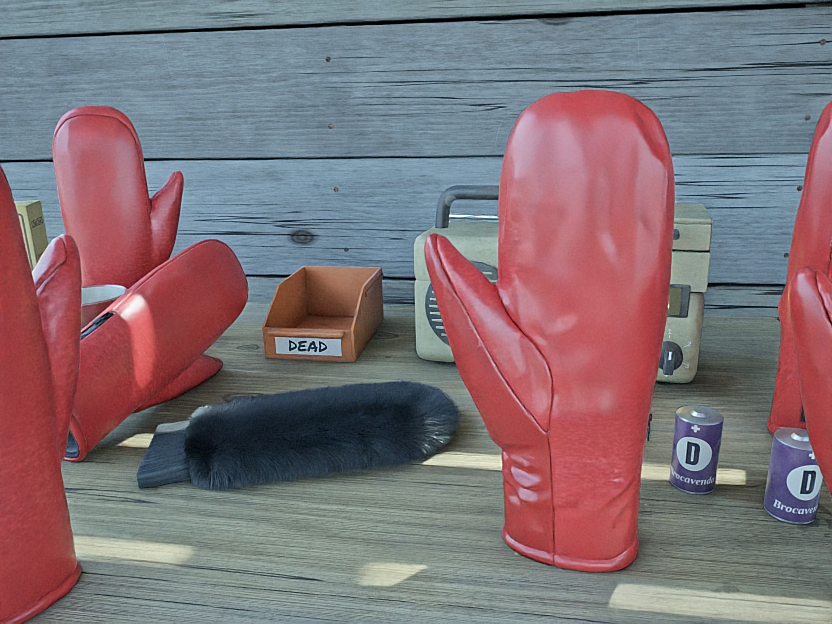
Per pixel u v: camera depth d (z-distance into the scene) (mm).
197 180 1043
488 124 949
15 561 385
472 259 710
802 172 903
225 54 980
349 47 949
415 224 1008
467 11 911
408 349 818
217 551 455
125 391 597
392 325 908
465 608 399
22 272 375
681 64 888
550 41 905
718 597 403
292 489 526
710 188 927
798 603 396
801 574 420
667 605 397
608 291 370
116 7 985
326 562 441
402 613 396
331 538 466
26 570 391
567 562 427
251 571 434
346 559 444
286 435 542
